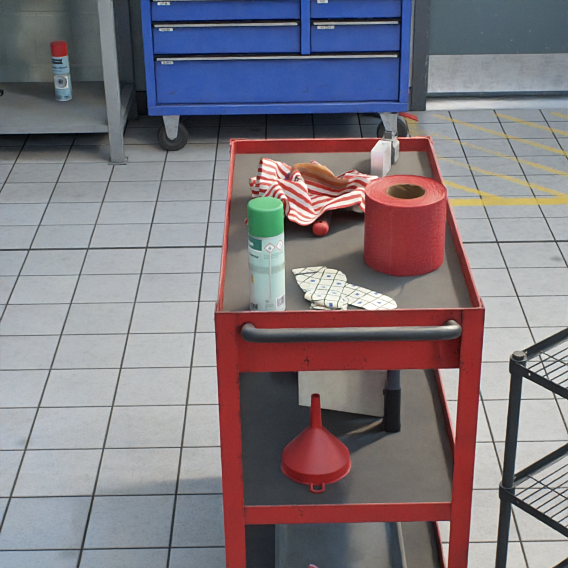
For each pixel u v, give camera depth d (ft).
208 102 15.745
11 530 9.239
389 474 7.302
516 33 17.489
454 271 6.912
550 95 17.950
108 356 11.496
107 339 11.780
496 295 12.494
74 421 10.535
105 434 10.363
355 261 7.037
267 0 15.145
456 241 7.170
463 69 17.720
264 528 8.500
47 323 12.072
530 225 13.986
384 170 8.124
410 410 7.910
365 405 7.835
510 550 8.976
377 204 6.741
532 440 10.215
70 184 15.200
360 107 15.737
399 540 8.169
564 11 17.352
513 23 17.421
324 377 7.815
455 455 6.732
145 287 12.729
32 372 11.255
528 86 17.853
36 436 10.340
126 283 12.814
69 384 11.066
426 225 6.742
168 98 15.712
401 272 6.854
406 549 8.287
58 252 13.489
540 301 12.370
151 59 15.403
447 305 6.557
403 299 6.623
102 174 15.476
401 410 7.911
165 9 15.178
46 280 12.894
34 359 11.461
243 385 8.199
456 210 14.378
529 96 17.920
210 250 13.493
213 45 15.399
